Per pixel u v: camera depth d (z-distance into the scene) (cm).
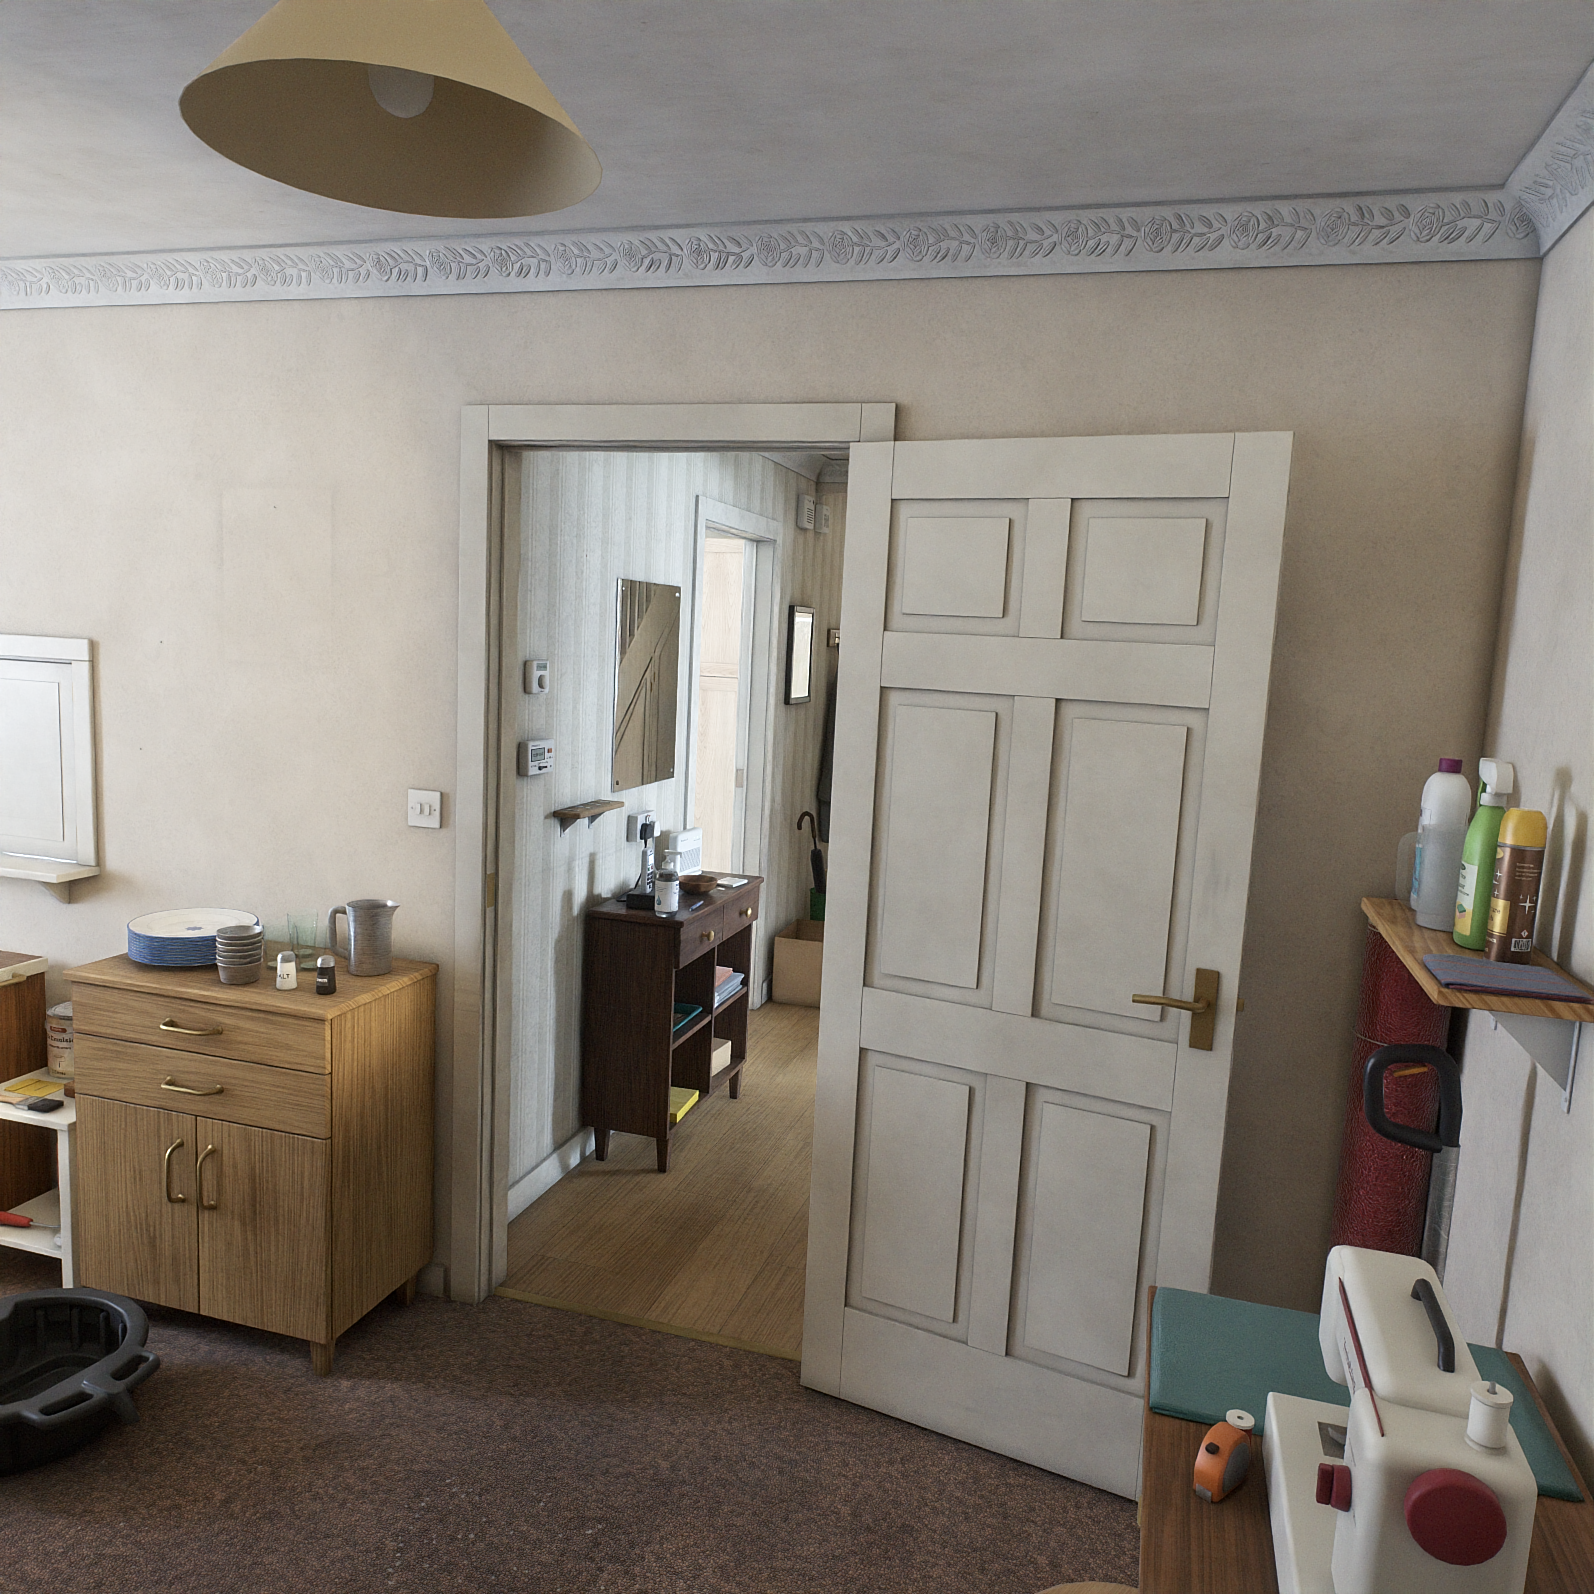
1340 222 216.5
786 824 569.2
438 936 290.7
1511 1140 186.4
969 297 239.7
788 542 535.6
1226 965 221.7
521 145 127.9
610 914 366.3
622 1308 299.8
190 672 302.4
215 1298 268.7
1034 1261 244.2
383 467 280.6
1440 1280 182.2
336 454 283.7
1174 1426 145.3
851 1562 221.0
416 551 280.7
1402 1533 100.4
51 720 316.7
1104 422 235.2
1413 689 225.2
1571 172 188.1
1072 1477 244.7
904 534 242.1
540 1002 349.2
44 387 305.1
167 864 311.1
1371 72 167.7
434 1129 297.3
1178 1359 158.0
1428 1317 115.1
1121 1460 239.8
